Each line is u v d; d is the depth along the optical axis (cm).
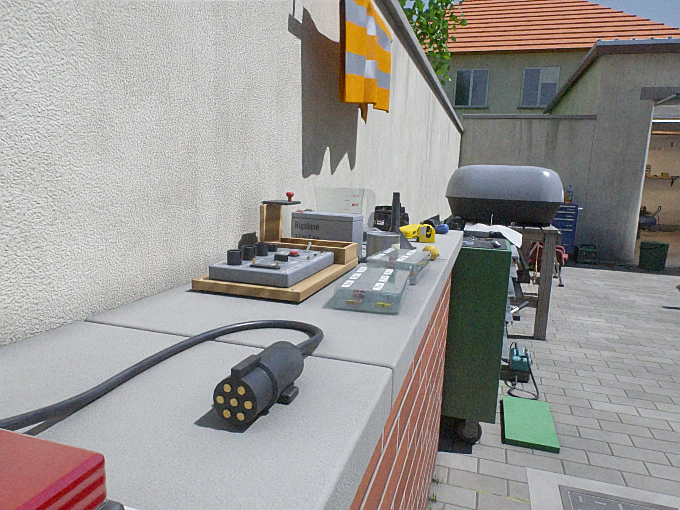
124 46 60.3
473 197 318.3
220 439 32.8
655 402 232.5
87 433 32.9
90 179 56.9
